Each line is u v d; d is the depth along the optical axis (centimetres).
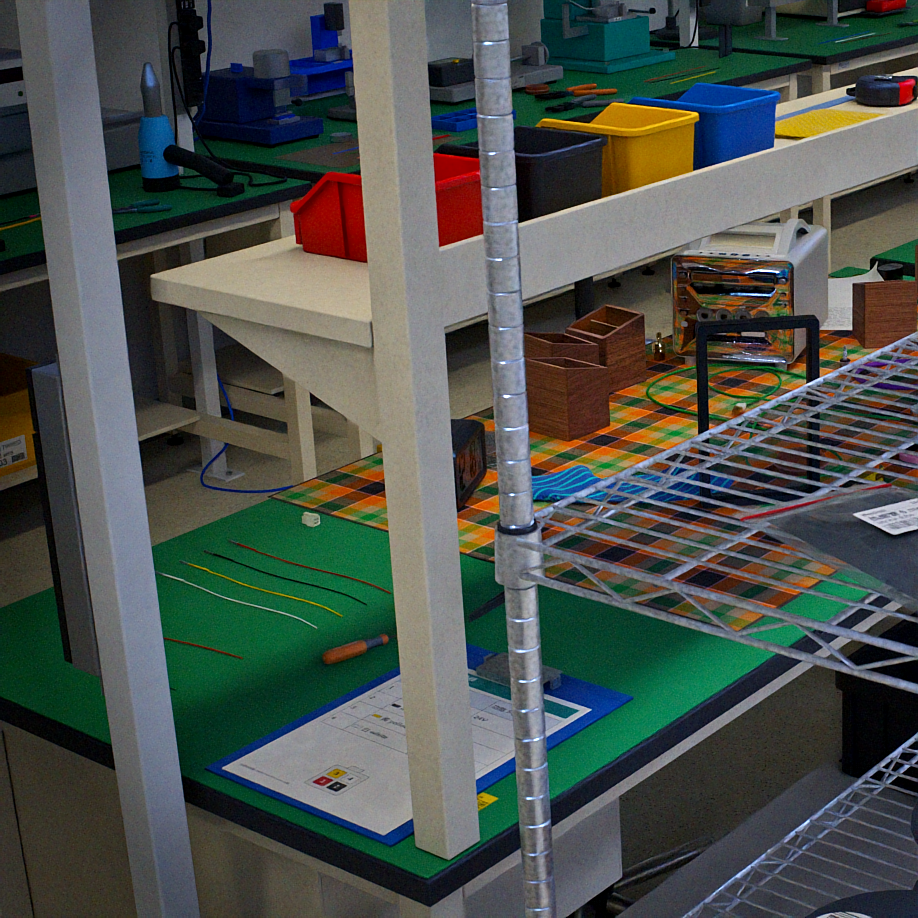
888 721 275.7
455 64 489.5
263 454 469.3
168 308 466.1
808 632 131.7
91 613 163.0
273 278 158.3
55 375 156.4
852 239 663.0
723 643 196.9
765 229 281.0
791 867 260.0
